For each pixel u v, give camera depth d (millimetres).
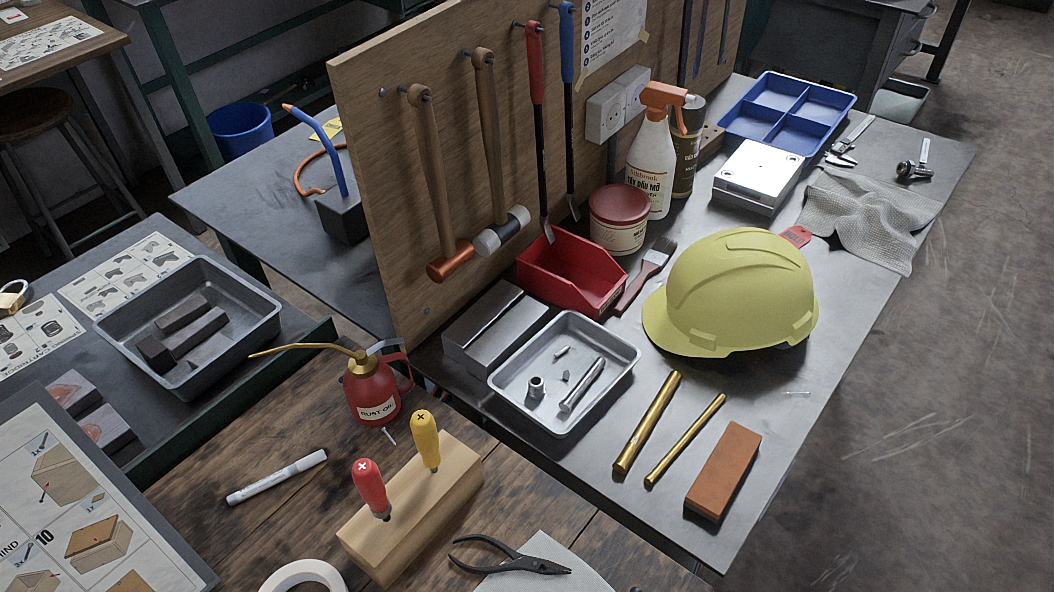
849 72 2190
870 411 1994
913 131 1573
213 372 1103
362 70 815
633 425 1045
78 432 786
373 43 816
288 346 905
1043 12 3745
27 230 2668
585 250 1243
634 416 1056
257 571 885
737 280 1046
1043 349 2134
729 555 901
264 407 1064
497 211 1092
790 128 1592
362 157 876
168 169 2427
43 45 2062
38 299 1275
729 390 1085
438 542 904
